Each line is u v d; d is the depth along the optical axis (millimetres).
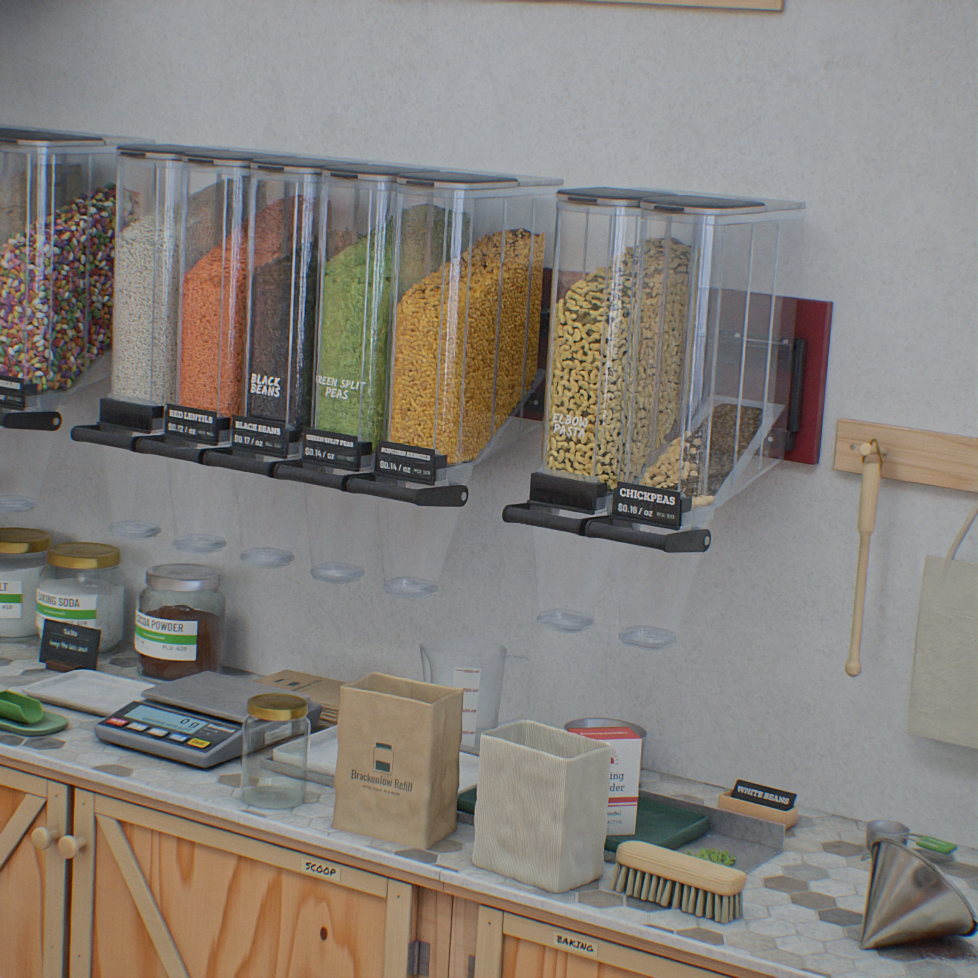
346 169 3136
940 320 3034
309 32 3512
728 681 3270
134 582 3841
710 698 3289
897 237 3051
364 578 3587
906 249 3047
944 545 3071
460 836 3022
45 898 3284
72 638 3665
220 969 3136
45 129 3735
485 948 2886
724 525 3242
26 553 3964
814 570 3177
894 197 3046
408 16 3413
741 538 3230
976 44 2961
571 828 2834
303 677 3600
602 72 3254
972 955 2725
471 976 2926
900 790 3150
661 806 3119
